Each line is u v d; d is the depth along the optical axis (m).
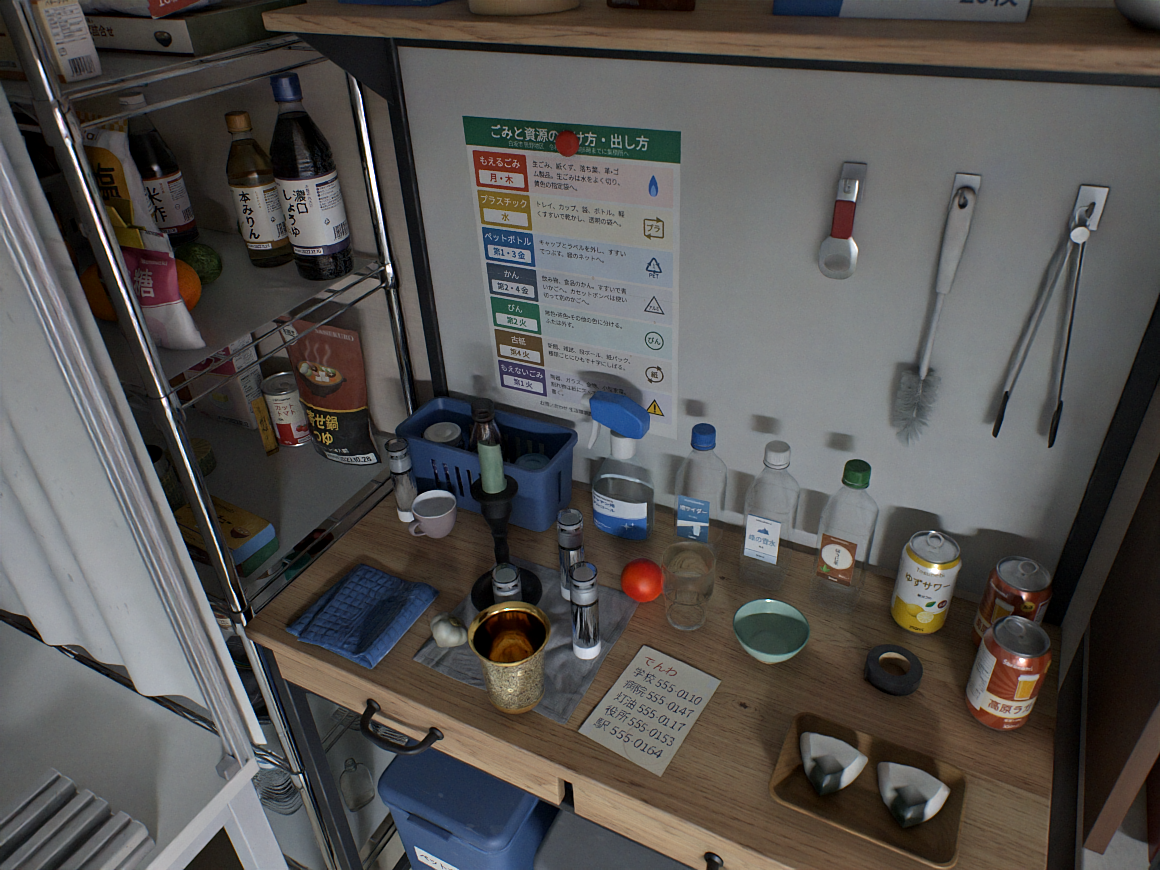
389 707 1.050
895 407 0.983
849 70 0.840
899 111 0.843
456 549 1.210
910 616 1.027
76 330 0.700
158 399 0.957
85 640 1.144
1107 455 0.915
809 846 0.830
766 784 0.886
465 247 1.188
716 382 1.109
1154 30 0.627
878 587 1.114
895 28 0.680
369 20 0.852
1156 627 0.757
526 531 1.236
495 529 1.053
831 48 0.670
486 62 1.025
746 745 0.926
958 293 0.907
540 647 0.909
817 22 0.719
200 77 1.286
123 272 0.882
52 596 1.129
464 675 1.019
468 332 1.269
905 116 0.843
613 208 1.047
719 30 0.707
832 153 0.893
